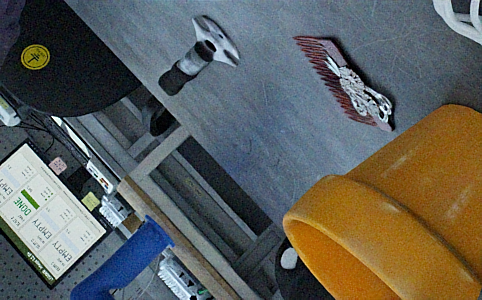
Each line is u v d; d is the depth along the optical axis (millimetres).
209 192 2652
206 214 2638
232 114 920
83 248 3012
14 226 3025
